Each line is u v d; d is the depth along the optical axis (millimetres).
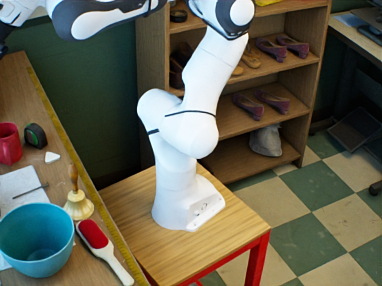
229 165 2739
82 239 1288
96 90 2339
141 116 1394
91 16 997
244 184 2778
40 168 1485
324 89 3085
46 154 1524
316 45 2427
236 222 1557
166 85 2107
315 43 2429
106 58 2264
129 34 2246
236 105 2627
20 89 1802
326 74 3013
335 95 3169
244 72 2305
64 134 1607
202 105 1298
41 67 2135
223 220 1563
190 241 1496
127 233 1512
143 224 1541
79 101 2329
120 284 1187
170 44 2364
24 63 1942
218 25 1253
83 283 1184
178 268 1420
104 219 1341
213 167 2724
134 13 1074
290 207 2654
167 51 2010
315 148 3028
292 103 2665
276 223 2567
